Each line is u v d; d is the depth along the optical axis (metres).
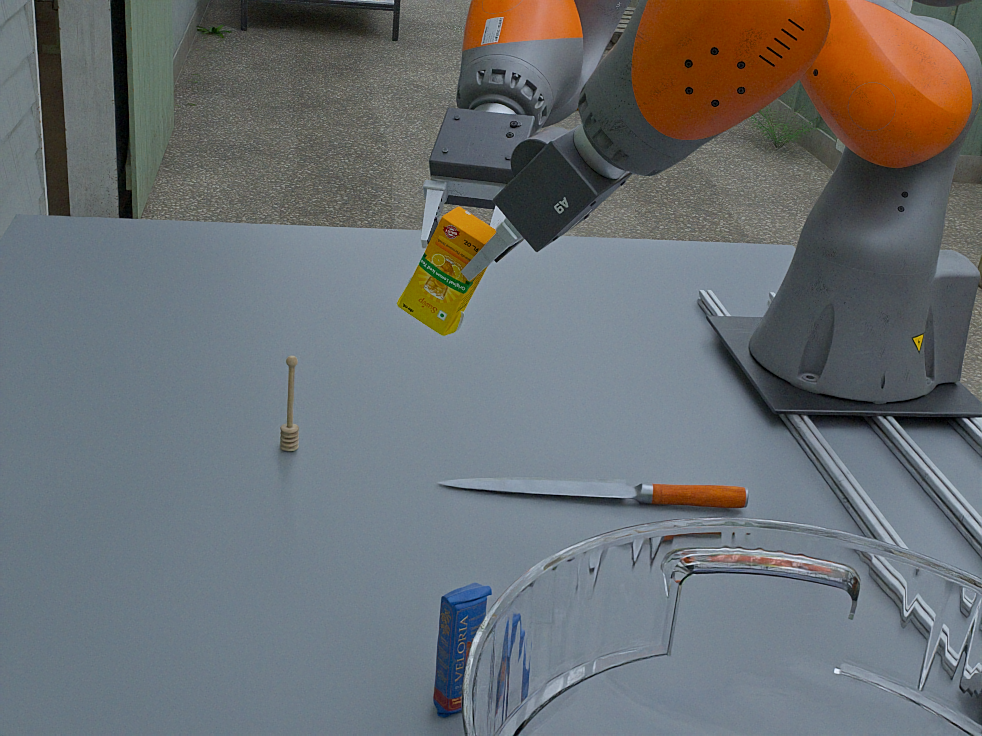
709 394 1.573
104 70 4.090
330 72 6.758
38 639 1.035
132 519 1.207
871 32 1.384
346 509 1.257
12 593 1.087
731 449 1.445
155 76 4.721
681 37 0.894
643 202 5.119
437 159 1.223
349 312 1.708
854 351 1.520
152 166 4.694
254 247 1.901
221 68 6.621
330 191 4.889
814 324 1.538
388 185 5.025
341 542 1.203
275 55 7.023
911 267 1.496
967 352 3.974
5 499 1.219
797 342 1.553
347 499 1.274
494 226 1.195
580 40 1.349
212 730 0.957
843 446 1.477
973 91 1.414
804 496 1.361
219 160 5.132
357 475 1.319
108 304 1.662
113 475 1.276
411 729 0.977
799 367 1.551
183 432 1.369
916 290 1.513
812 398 1.527
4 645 1.025
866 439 1.498
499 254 1.086
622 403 1.528
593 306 1.805
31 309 1.626
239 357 1.551
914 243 1.494
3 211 2.694
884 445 1.488
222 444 1.353
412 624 1.097
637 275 1.937
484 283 1.850
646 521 1.286
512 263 1.936
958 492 1.358
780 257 2.073
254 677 1.016
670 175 5.517
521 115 1.254
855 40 1.388
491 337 1.674
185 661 1.026
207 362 1.530
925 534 1.311
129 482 1.267
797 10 0.868
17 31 2.780
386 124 5.881
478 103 1.279
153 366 1.508
